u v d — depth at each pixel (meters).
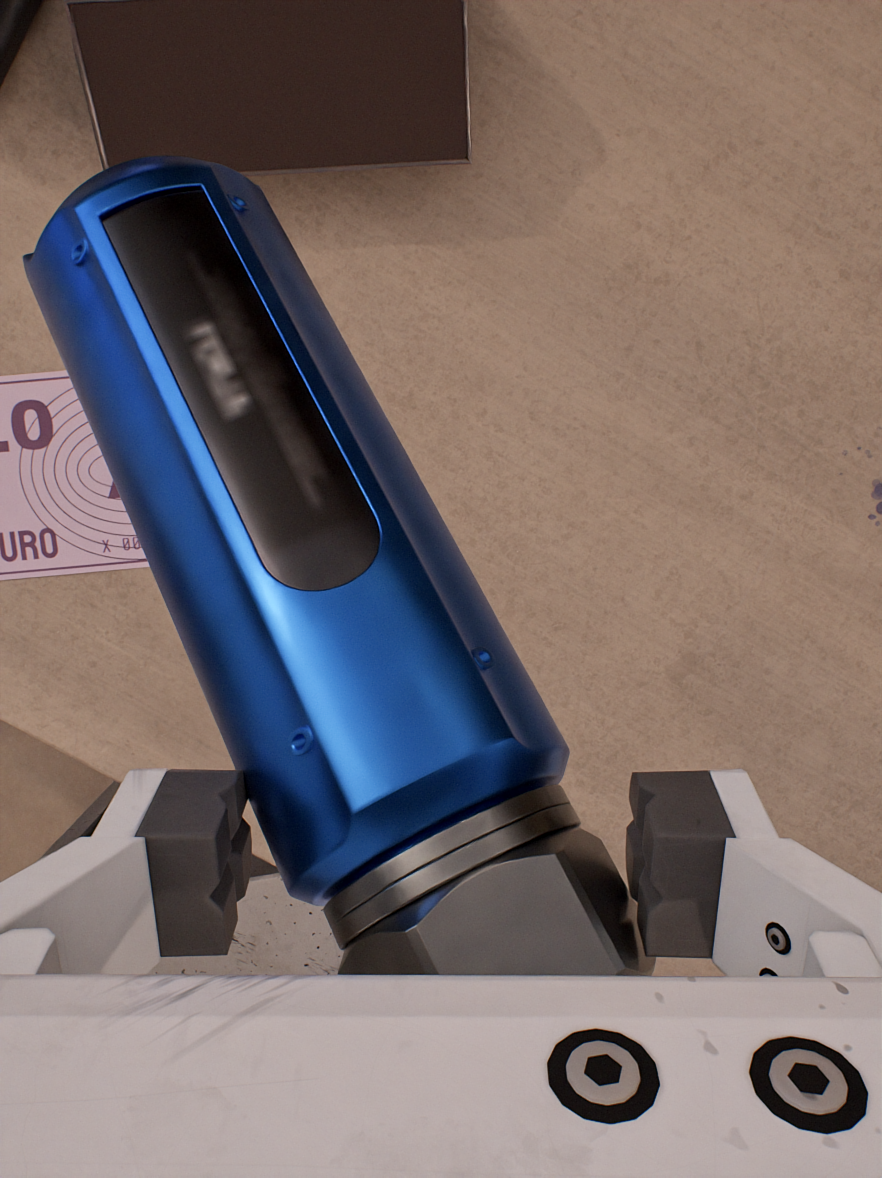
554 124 0.325
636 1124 0.072
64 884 0.109
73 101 0.323
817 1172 0.069
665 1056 0.077
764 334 0.335
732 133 0.326
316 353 0.148
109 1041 0.079
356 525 0.132
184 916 0.123
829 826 0.359
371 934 0.123
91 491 0.339
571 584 0.346
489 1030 0.080
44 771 1.231
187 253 0.147
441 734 0.121
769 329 0.335
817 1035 0.079
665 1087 0.075
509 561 0.345
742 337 0.335
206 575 0.135
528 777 0.127
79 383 0.156
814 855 0.114
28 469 0.338
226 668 0.133
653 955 0.125
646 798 0.128
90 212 0.151
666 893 0.121
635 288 0.333
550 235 0.330
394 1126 0.072
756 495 0.342
